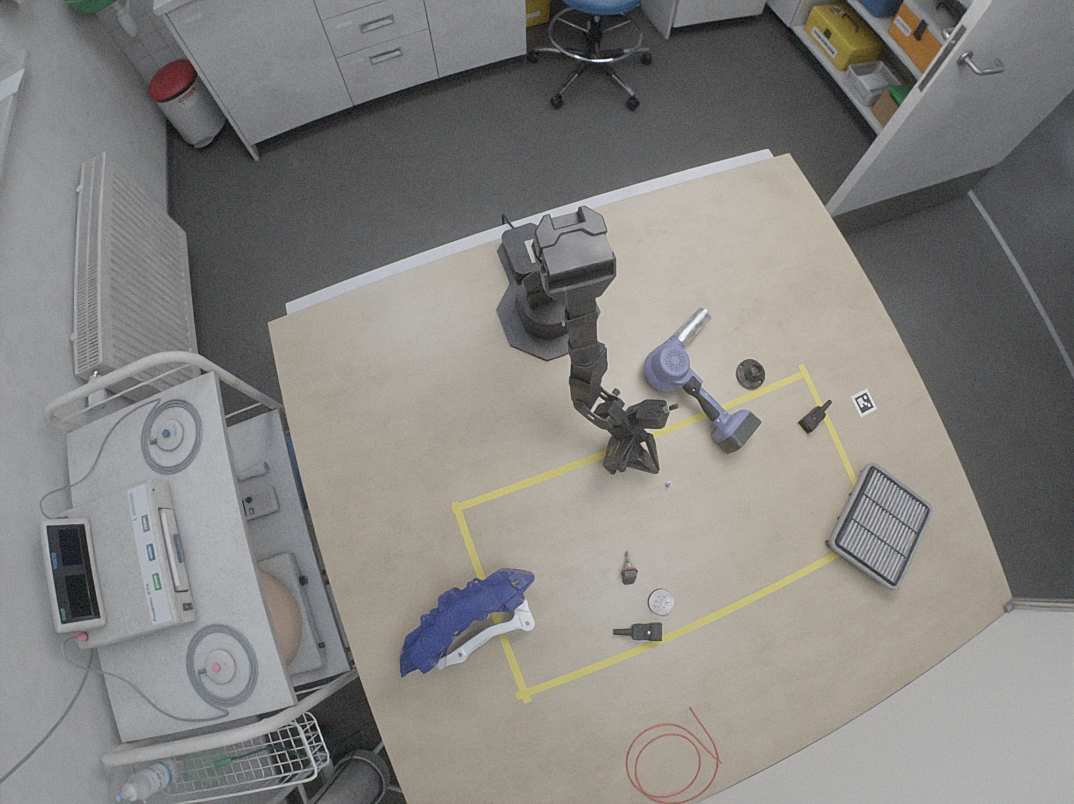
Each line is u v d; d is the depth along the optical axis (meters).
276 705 0.900
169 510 0.990
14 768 0.584
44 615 0.870
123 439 1.066
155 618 0.876
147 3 1.779
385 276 1.186
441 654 0.842
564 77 2.356
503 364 1.115
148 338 1.503
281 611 1.173
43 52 1.313
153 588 0.894
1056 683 0.602
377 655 0.940
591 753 0.879
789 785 0.765
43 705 0.762
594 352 0.853
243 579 0.977
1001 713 0.628
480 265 1.187
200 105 2.101
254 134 2.103
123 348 1.341
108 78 1.754
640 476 1.041
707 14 2.339
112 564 0.906
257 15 1.618
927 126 1.381
